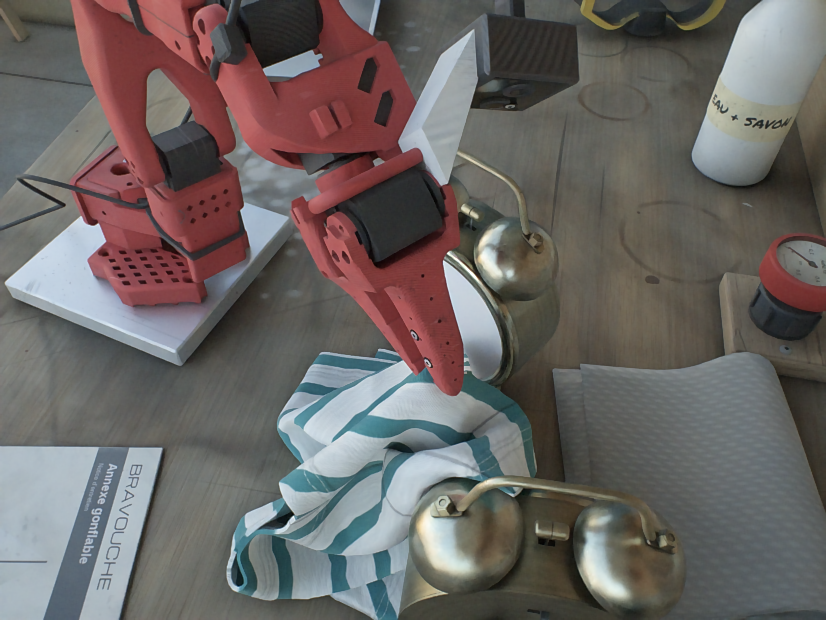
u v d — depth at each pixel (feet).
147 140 1.348
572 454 1.496
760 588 1.279
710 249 1.938
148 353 1.669
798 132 2.302
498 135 2.258
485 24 0.863
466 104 0.878
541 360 1.680
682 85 2.470
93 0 1.212
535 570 0.944
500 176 1.233
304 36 0.913
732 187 2.113
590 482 1.454
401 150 0.929
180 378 1.625
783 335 1.651
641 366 1.674
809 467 1.456
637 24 2.604
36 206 1.996
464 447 0.994
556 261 1.307
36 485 1.436
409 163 0.875
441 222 0.892
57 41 8.042
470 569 0.913
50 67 7.687
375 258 0.871
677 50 2.624
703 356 1.697
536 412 1.585
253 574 1.232
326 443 1.367
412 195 0.873
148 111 2.304
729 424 1.495
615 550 0.909
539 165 2.162
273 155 0.918
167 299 1.671
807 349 1.641
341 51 0.921
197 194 1.440
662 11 2.574
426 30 2.683
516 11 0.913
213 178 1.465
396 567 1.284
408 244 0.878
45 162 2.124
